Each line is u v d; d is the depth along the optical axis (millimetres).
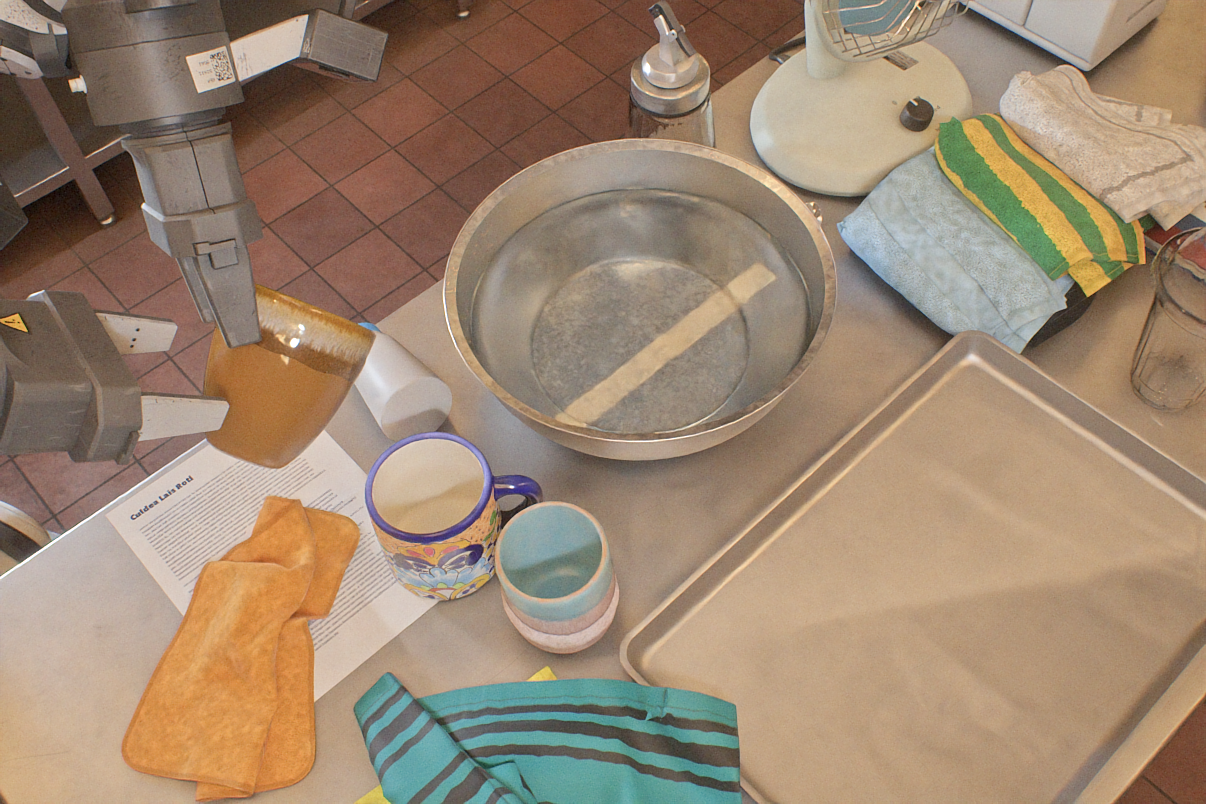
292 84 2537
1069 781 776
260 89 2532
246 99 2515
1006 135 1028
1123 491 897
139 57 675
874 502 900
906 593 857
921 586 859
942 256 974
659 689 792
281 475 940
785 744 798
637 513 906
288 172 2386
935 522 888
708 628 848
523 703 818
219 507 926
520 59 2552
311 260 2249
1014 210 965
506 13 2642
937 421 939
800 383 968
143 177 735
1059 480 904
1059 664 822
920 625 842
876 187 1022
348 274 2225
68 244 2298
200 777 795
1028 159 1011
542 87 2499
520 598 763
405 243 2264
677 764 789
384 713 810
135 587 890
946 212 1001
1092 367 964
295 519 899
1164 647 826
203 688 834
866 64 1123
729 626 848
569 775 787
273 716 825
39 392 633
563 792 782
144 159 703
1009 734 796
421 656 848
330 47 728
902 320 1001
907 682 819
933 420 940
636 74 1000
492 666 841
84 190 2227
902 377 967
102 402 650
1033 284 956
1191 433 925
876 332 995
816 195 1087
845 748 795
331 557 893
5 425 636
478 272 960
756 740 801
